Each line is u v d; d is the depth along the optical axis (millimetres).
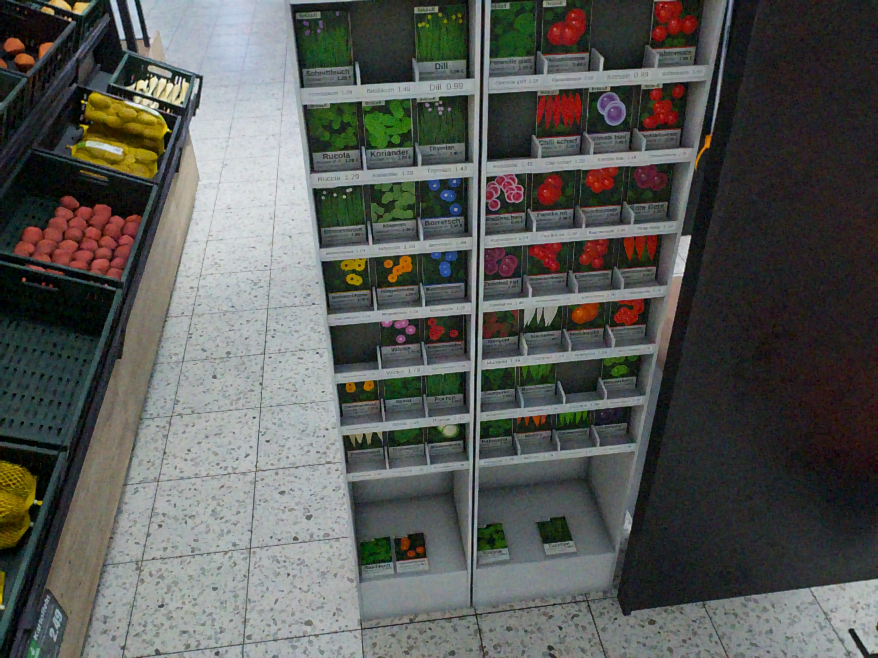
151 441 2583
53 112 2976
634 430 1782
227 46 5994
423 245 1393
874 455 1796
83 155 2789
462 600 2047
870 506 1912
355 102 1288
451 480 2151
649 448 1743
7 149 2275
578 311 1597
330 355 1511
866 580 2121
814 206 1365
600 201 1446
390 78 1261
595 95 1334
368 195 1389
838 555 2020
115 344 2143
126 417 2404
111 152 2825
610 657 1954
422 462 1761
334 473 2459
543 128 1346
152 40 3921
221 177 4166
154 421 2660
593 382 1720
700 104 1310
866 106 1263
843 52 1203
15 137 2341
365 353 1588
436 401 1682
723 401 1625
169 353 2958
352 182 1303
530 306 1505
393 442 1748
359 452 1749
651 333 1624
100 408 2024
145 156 2880
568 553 2010
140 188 2615
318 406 2710
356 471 1741
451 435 1754
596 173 1418
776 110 1246
